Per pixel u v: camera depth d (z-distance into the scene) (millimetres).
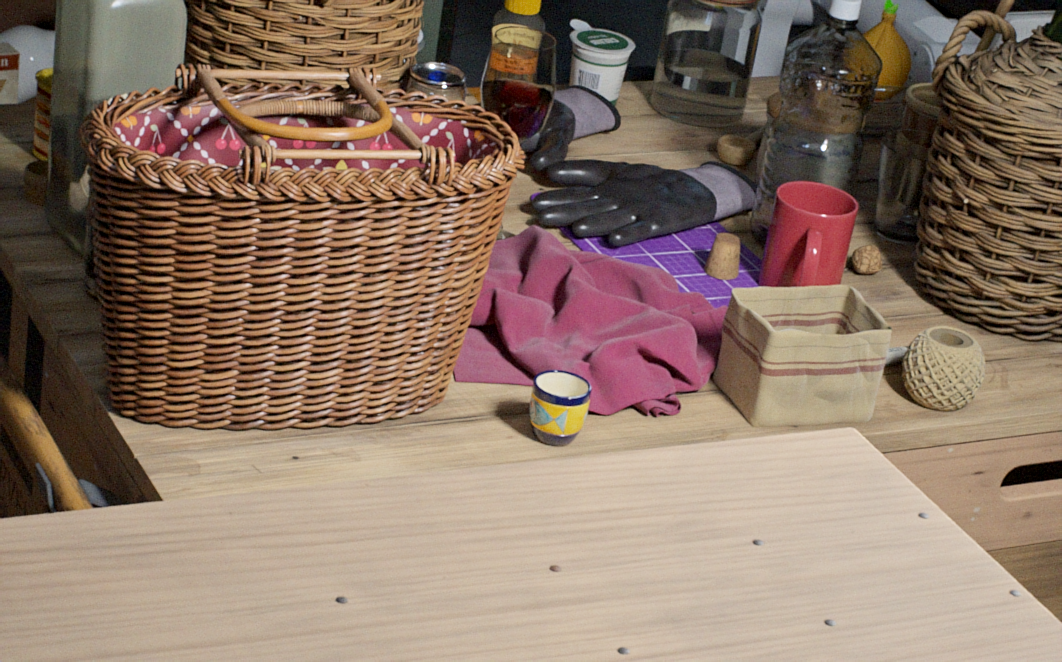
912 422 2208
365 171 1898
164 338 1964
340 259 1932
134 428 1986
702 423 2144
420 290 1985
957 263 2383
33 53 4014
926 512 910
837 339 2132
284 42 2290
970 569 878
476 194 1960
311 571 811
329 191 1886
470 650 784
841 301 2234
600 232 2440
